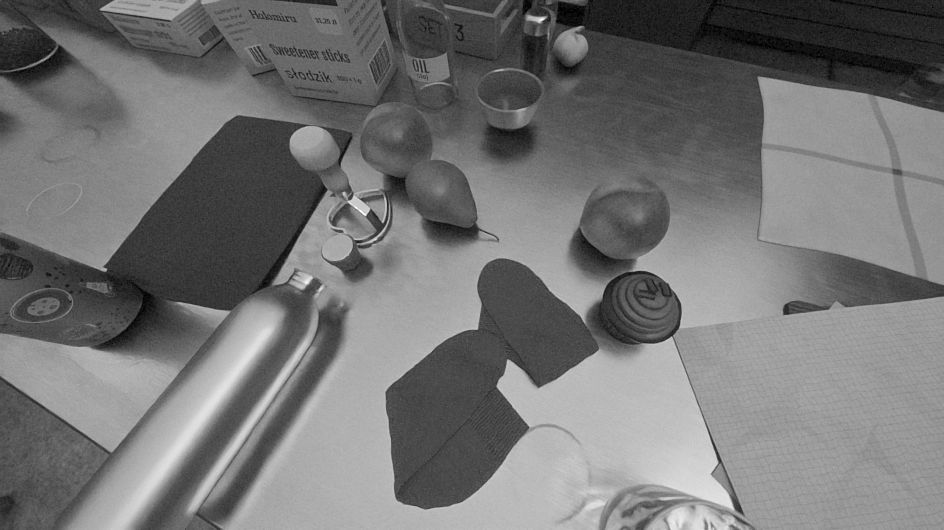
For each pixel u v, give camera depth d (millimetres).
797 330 289
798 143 407
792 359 277
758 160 395
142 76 490
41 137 428
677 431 256
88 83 483
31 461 1013
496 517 231
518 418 258
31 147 419
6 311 226
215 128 433
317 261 333
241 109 451
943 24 1487
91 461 1011
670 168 390
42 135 429
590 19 1516
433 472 242
